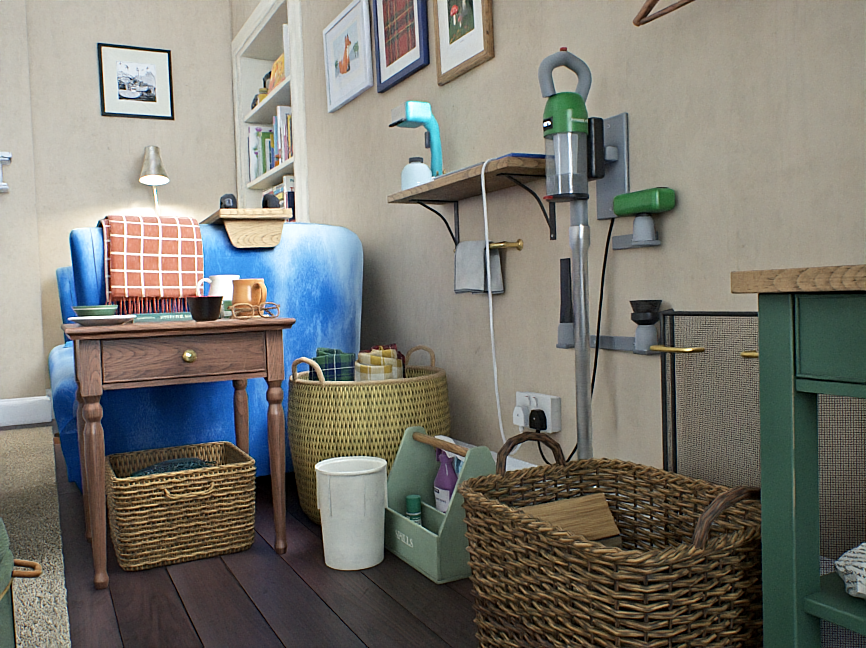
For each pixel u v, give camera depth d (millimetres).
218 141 4625
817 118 1213
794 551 837
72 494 2497
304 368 2402
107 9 4321
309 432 2000
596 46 1676
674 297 1505
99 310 1888
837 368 787
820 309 801
